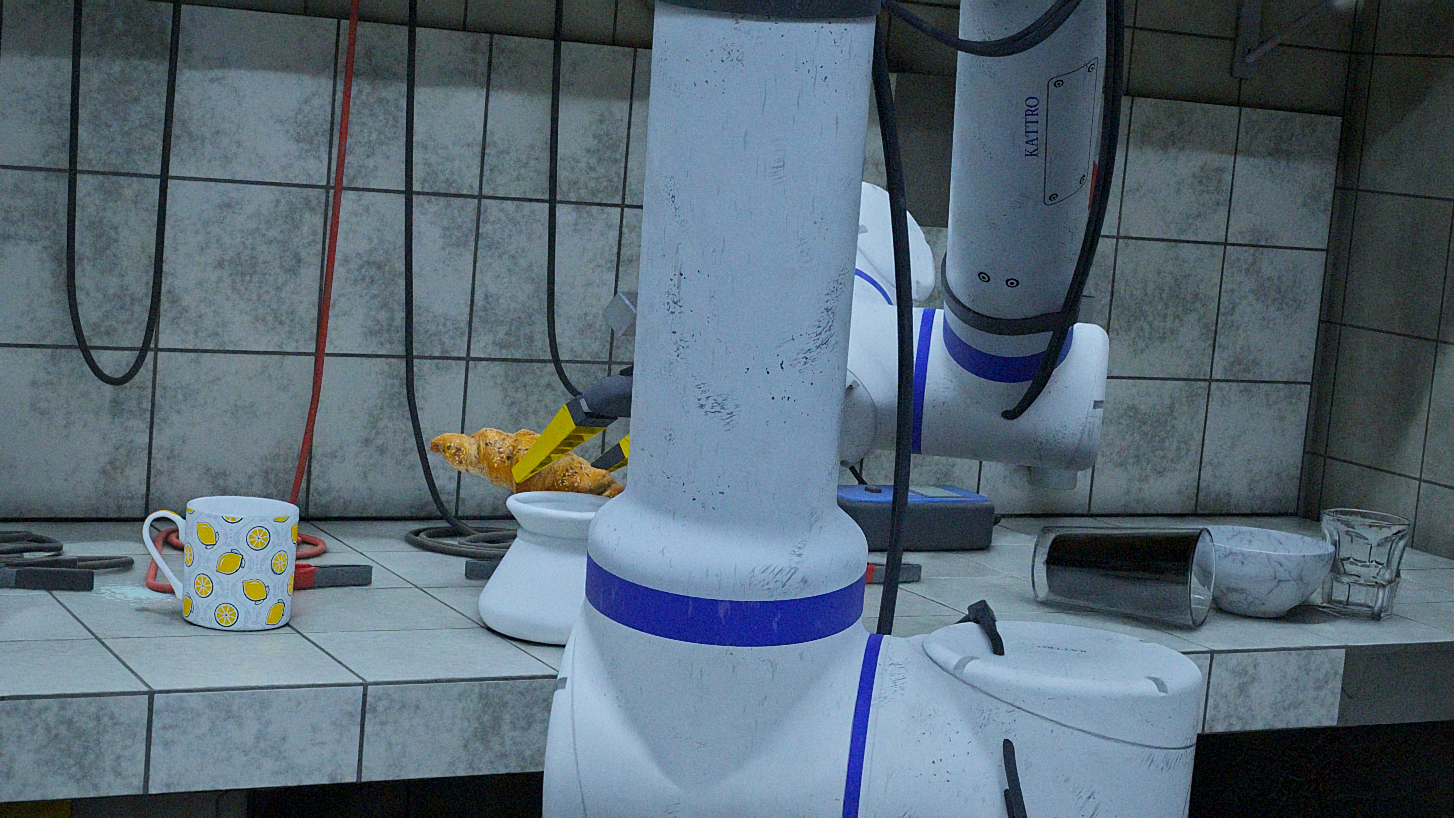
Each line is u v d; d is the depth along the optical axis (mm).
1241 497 2738
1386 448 2685
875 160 2449
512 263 2281
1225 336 2693
